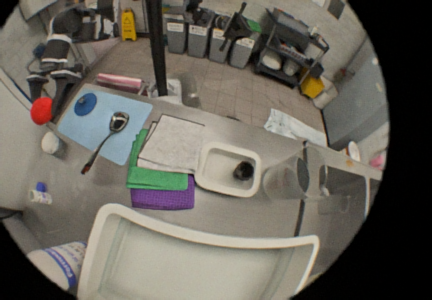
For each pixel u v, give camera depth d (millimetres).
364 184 250
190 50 1805
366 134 698
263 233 240
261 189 298
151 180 278
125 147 341
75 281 81
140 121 378
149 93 897
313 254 103
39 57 816
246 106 1484
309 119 1441
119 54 1938
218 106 1469
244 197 291
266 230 243
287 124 1375
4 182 164
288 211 261
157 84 797
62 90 178
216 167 325
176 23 1478
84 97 380
